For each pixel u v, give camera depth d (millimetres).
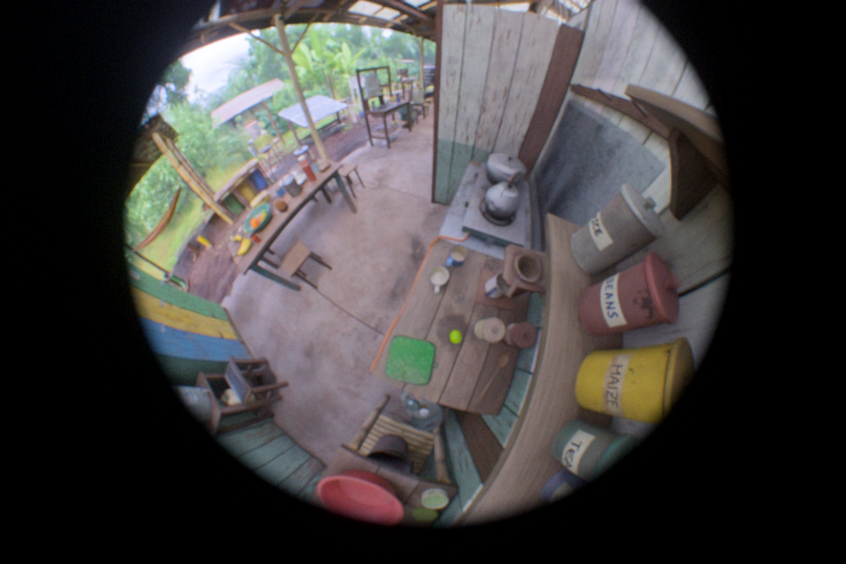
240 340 776
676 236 89
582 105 465
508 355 481
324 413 627
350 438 518
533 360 392
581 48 366
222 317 757
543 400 118
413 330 567
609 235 181
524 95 786
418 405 534
